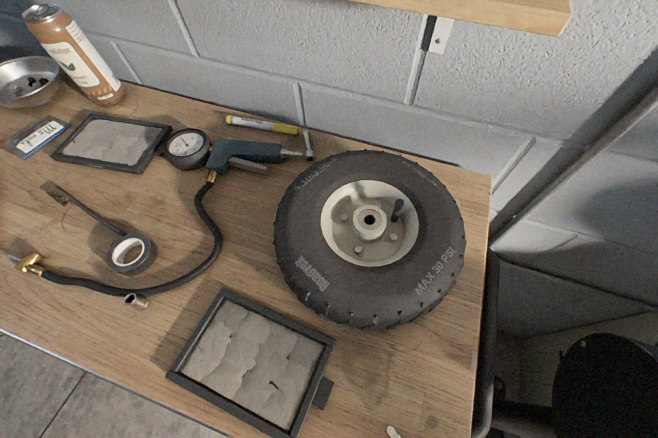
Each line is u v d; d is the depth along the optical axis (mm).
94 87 525
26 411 1081
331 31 398
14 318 360
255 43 454
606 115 371
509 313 1040
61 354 340
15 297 374
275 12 402
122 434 1048
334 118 531
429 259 324
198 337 343
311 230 343
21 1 546
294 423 309
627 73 326
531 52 340
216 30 458
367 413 314
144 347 345
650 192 442
